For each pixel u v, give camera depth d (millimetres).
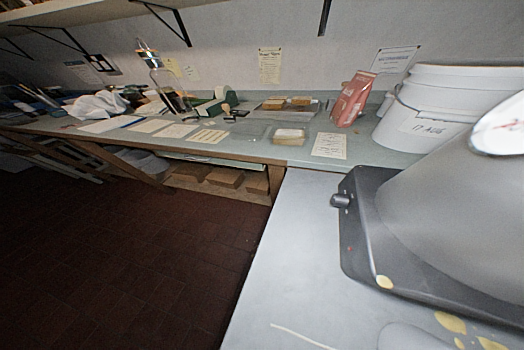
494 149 67
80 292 794
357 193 168
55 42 749
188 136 457
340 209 208
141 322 691
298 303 145
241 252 910
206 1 454
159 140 446
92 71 852
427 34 425
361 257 125
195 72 700
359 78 364
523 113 61
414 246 114
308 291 151
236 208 1169
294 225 209
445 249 94
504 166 65
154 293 774
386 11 407
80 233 1068
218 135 449
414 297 97
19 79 1097
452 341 122
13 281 852
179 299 749
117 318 706
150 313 714
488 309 90
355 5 411
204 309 715
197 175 1090
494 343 119
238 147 388
